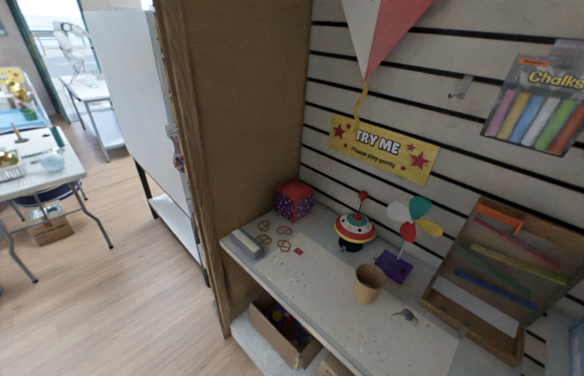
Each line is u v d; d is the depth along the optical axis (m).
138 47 0.974
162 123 1.093
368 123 0.900
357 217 0.918
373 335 0.701
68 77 3.451
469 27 0.605
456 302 0.793
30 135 1.928
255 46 0.784
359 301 0.782
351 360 0.643
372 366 0.633
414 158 0.824
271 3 0.759
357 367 0.630
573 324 0.632
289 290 0.810
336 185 1.121
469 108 0.669
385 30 0.683
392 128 0.857
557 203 0.610
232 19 0.693
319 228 1.073
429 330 0.721
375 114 0.868
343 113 0.971
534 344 0.769
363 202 1.049
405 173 0.866
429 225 0.730
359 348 0.669
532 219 0.618
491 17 0.571
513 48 0.564
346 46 0.847
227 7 0.668
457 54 0.643
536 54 0.542
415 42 0.700
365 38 0.728
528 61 0.466
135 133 1.524
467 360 0.655
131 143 1.714
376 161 0.929
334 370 1.000
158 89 0.981
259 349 1.281
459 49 0.636
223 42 0.703
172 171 1.246
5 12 3.548
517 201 0.669
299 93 1.026
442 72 0.693
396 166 0.880
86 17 1.386
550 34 0.516
